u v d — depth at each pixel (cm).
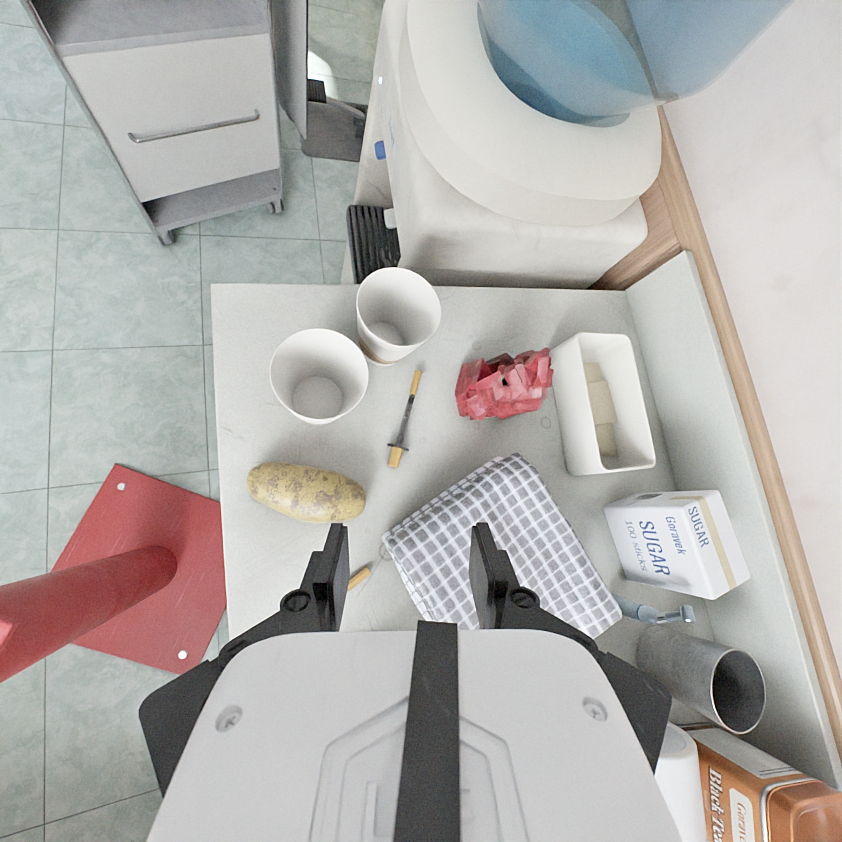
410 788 6.6
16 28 123.9
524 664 9.4
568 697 8.7
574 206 38.1
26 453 100.6
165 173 98.4
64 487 101.4
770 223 36.8
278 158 112.7
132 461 107.3
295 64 98.3
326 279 136.1
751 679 34.6
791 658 35.9
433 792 6.6
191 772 7.2
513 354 43.7
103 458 105.5
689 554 33.5
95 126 79.8
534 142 34.3
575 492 42.1
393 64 40.8
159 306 118.3
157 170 96.5
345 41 162.7
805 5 32.6
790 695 36.2
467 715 8.2
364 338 33.2
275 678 9.0
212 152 100.0
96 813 89.2
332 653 9.6
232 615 30.6
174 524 105.9
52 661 93.0
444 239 39.7
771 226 36.8
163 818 6.6
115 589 70.4
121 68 73.8
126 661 97.2
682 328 43.8
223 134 97.1
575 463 40.7
